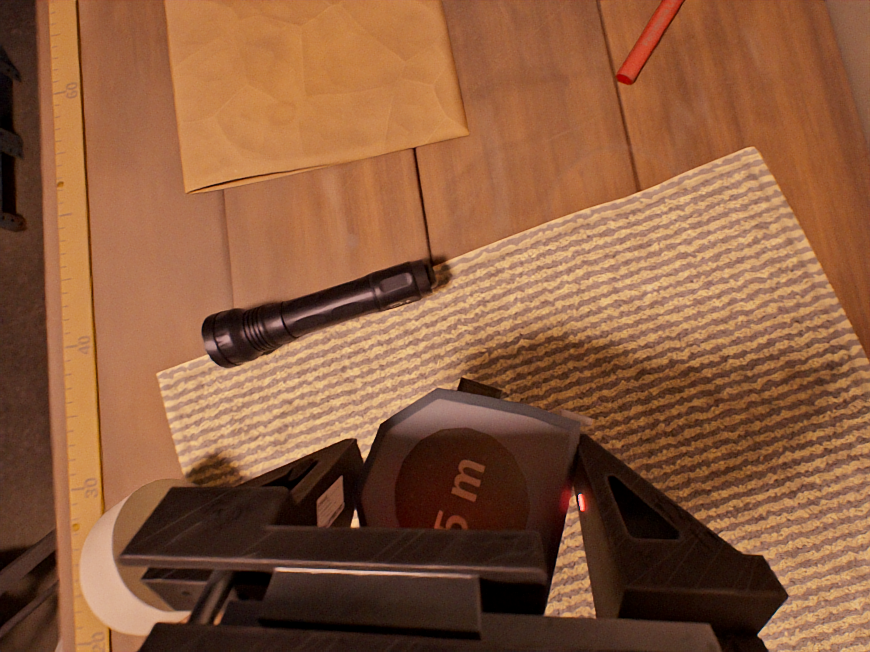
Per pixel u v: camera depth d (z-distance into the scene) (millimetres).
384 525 111
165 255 263
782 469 213
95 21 286
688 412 220
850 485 210
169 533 78
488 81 255
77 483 250
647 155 242
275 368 244
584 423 118
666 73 246
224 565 72
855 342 217
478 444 114
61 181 273
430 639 57
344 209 256
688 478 217
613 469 105
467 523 108
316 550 71
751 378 219
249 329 216
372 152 255
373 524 112
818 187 231
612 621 62
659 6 245
